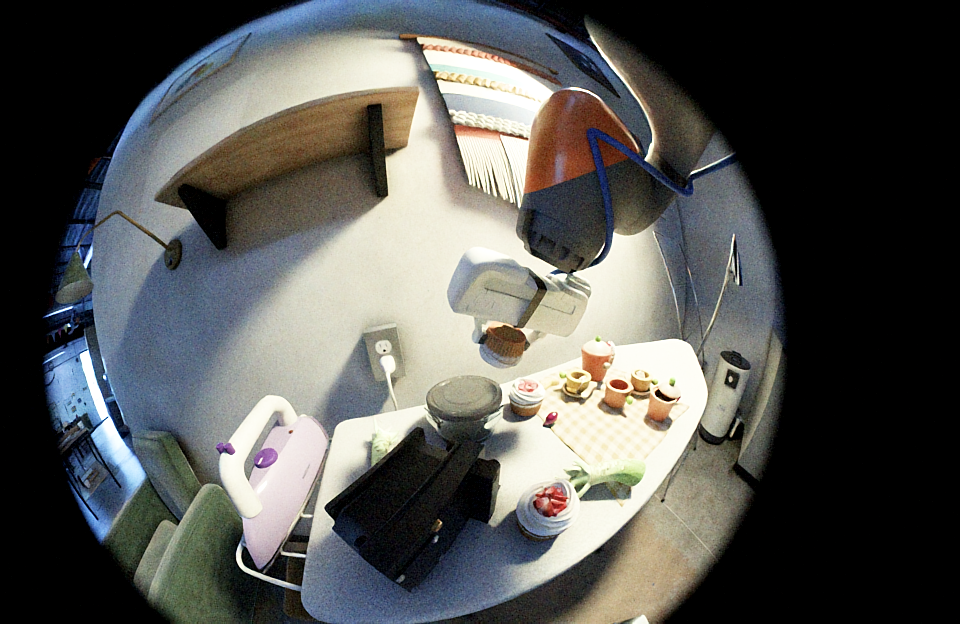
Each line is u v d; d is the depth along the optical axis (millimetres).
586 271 540
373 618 77
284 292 440
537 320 247
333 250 434
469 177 405
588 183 107
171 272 343
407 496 151
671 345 355
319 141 285
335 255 438
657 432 170
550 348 588
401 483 166
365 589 109
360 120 253
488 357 280
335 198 400
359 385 528
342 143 317
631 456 167
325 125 240
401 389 547
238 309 426
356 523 127
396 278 473
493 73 282
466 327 528
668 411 167
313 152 316
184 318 392
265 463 218
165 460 341
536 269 515
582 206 124
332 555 147
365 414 552
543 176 134
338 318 477
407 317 501
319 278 446
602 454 197
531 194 157
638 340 685
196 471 529
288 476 230
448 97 321
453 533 152
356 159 377
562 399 342
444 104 346
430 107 347
